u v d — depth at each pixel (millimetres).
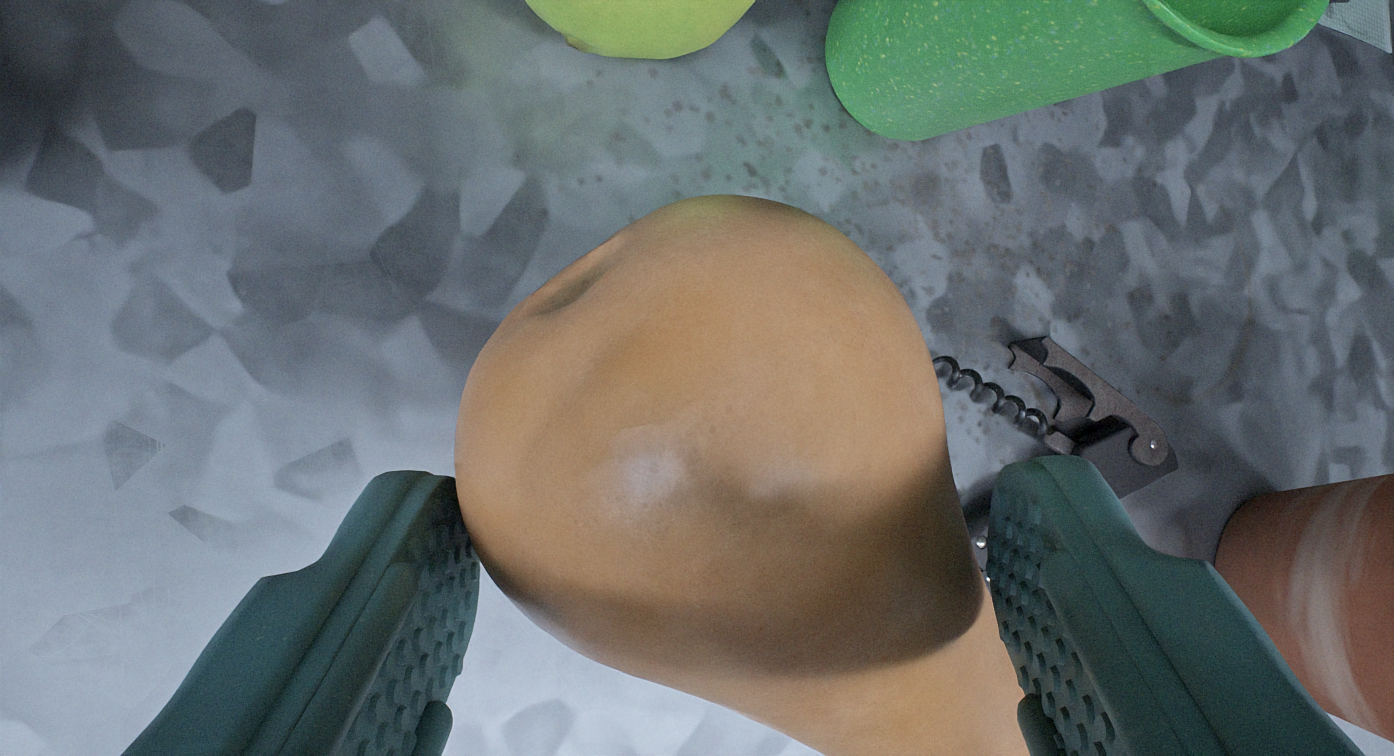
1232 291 314
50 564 160
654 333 91
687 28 184
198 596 169
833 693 109
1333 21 359
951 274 258
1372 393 346
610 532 89
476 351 197
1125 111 299
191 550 169
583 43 193
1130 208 295
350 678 81
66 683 159
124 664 163
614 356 92
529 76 209
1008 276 268
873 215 248
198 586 169
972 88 203
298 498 178
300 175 185
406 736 98
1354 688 247
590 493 89
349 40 192
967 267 261
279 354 179
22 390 161
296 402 180
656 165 221
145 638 165
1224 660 76
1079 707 89
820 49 246
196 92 178
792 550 91
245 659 81
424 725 102
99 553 163
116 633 163
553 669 197
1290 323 328
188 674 81
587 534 91
